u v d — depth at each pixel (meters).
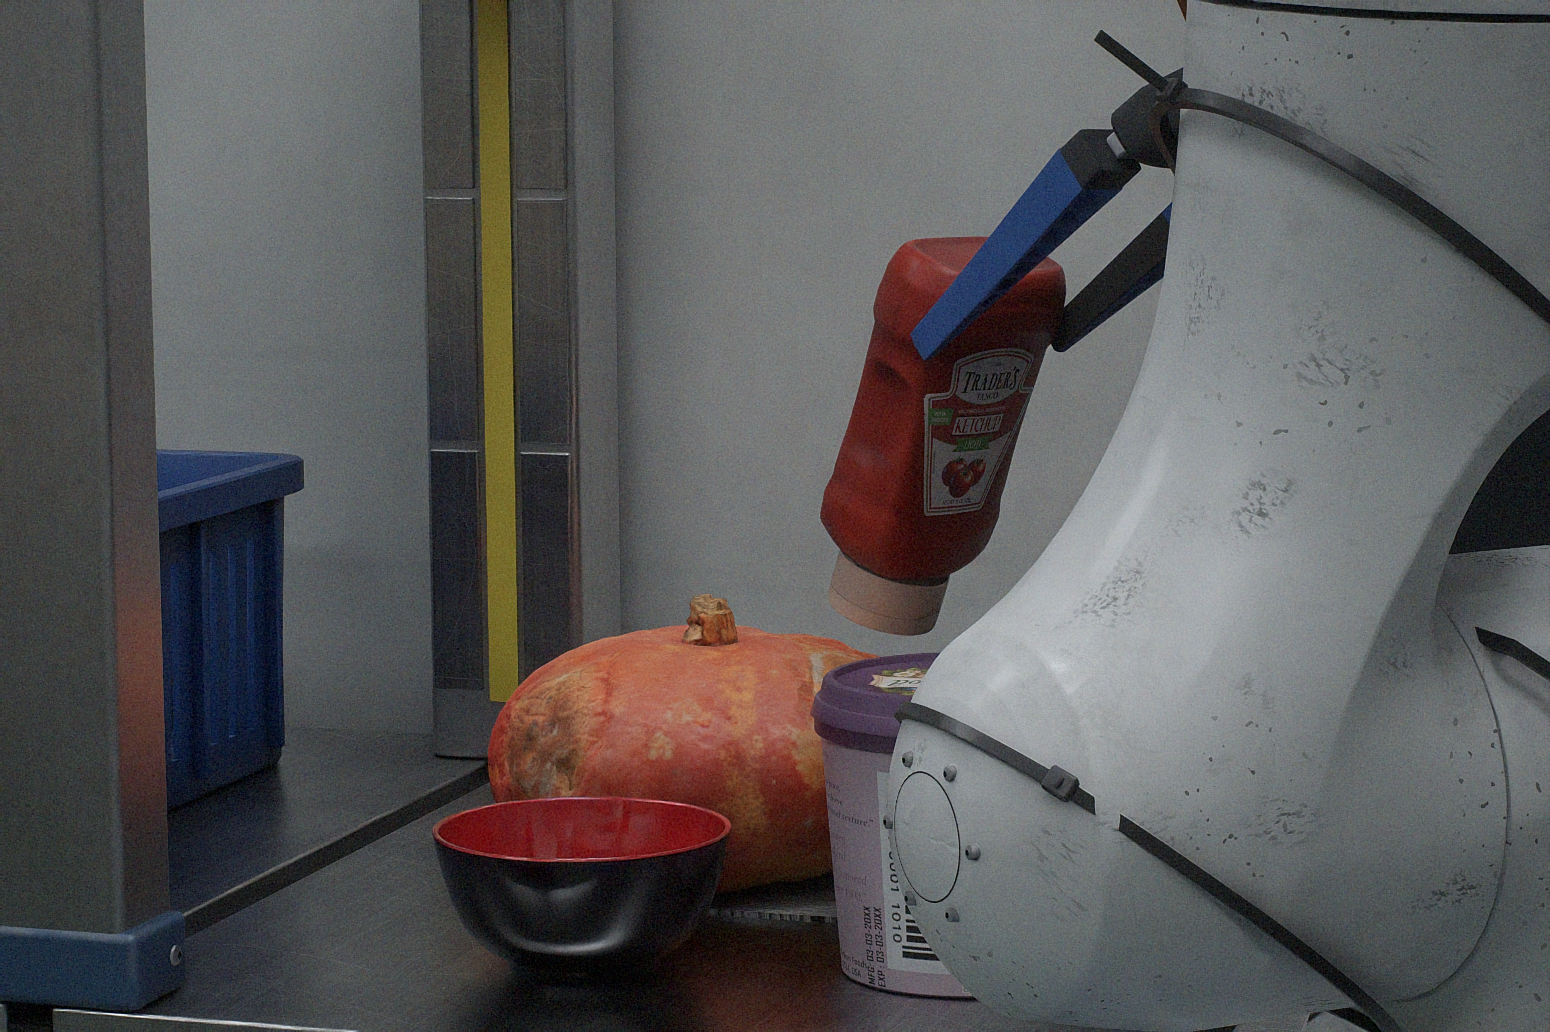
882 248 1.926
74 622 1.446
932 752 0.923
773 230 1.942
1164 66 1.872
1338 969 0.932
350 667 2.044
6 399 1.442
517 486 1.907
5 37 1.423
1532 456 1.373
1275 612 0.905
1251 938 0.912
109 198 1.427
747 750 1.583
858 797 1.474
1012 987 0.920
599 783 1.590
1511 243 0.904
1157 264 1.631
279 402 2.036
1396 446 0.906
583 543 1.905
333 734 2.001
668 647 1.633
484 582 1.919
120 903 1.457
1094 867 0.895
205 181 2.033
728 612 1.657
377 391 2.019
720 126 1.943
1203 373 0.927
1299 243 0.910
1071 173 1.520
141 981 1.460
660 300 1.965
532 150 1.878
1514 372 0.911
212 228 2.035
